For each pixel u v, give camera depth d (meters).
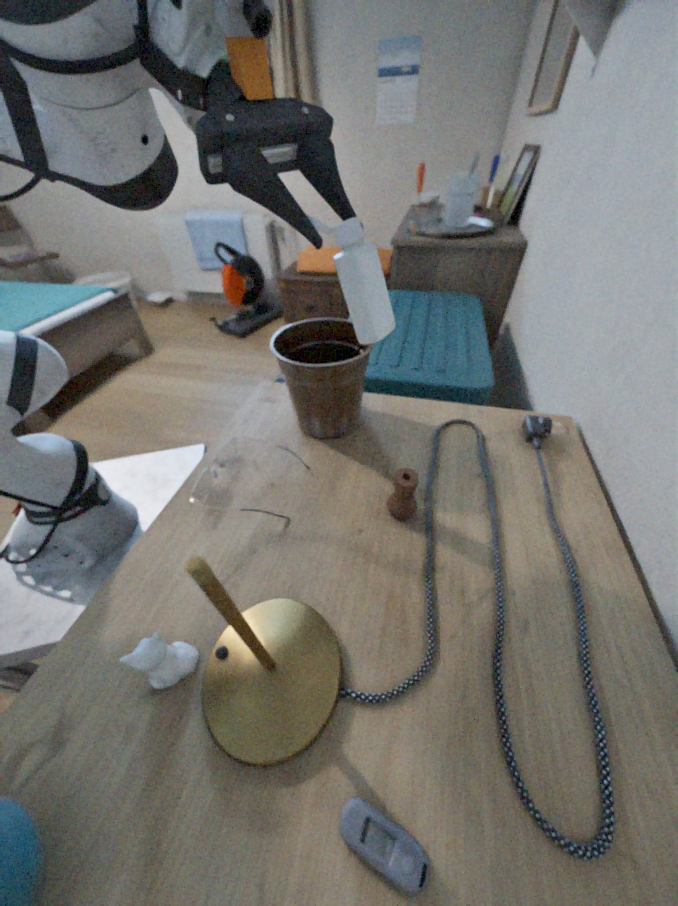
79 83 0.257
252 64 0.240
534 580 0.378
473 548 0.410
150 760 0.278
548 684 0.307
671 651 0.338
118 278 3.113
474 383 0.760
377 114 2.027
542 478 0.470
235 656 0.315
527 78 1.535
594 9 0.716
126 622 0.360
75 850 0.244
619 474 0.461
